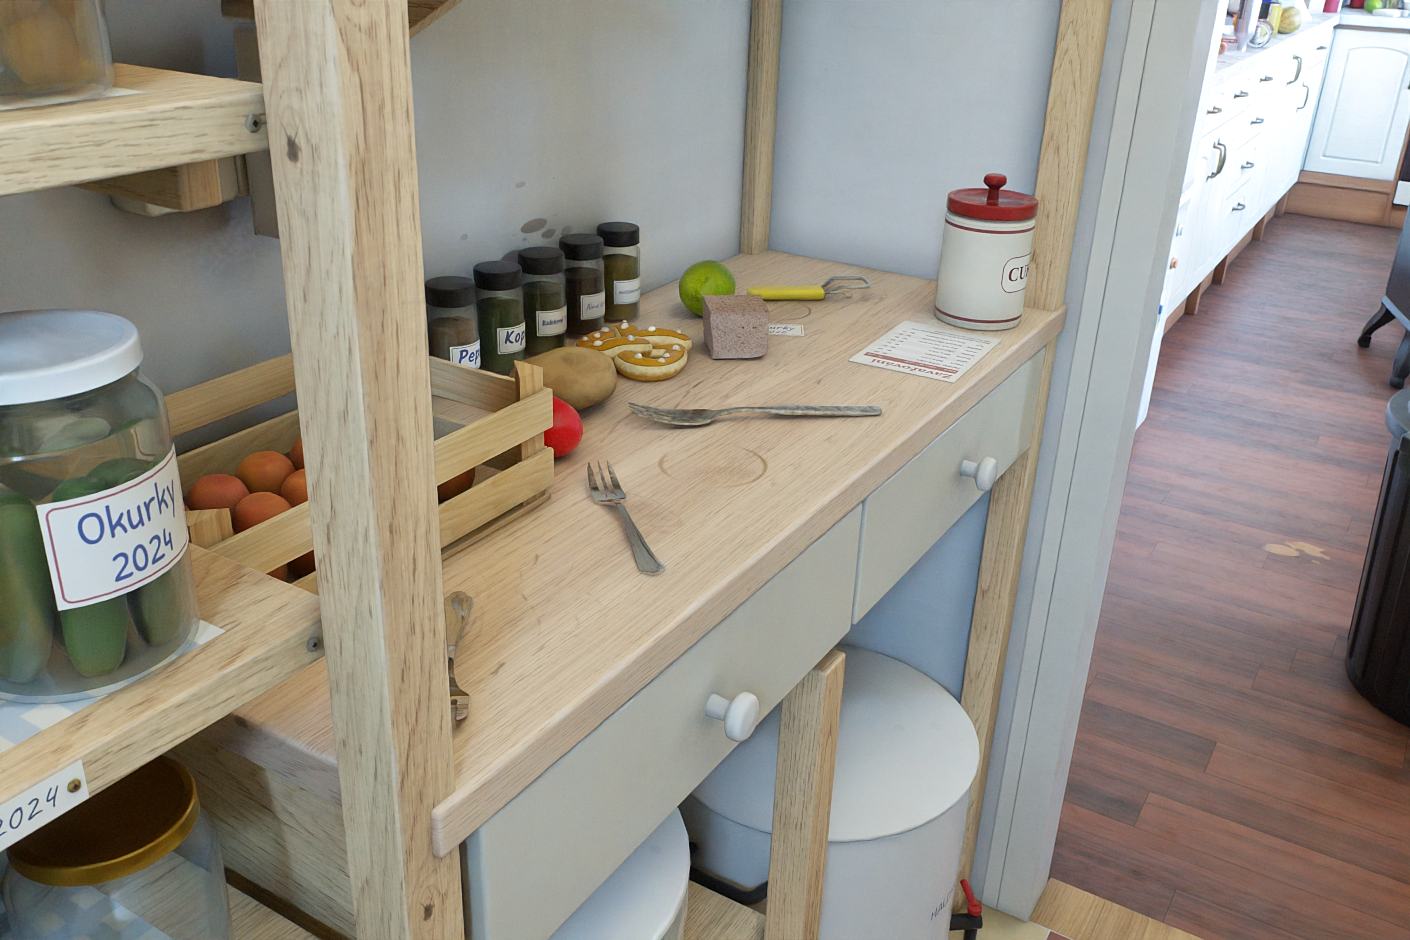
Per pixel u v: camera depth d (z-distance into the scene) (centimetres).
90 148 41.8
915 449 106.3
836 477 95.6
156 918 70.6
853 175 147.0
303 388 51.0
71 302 80.4
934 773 134.5
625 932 88.7
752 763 134.2
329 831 69.3
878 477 100.2
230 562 61.0
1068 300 138.5
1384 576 213.0
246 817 73.7
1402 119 535.3
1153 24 124.0
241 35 80.4
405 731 56.9
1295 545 274.4
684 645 77.9
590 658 72.3
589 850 74.5
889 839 127.5
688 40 133.1
